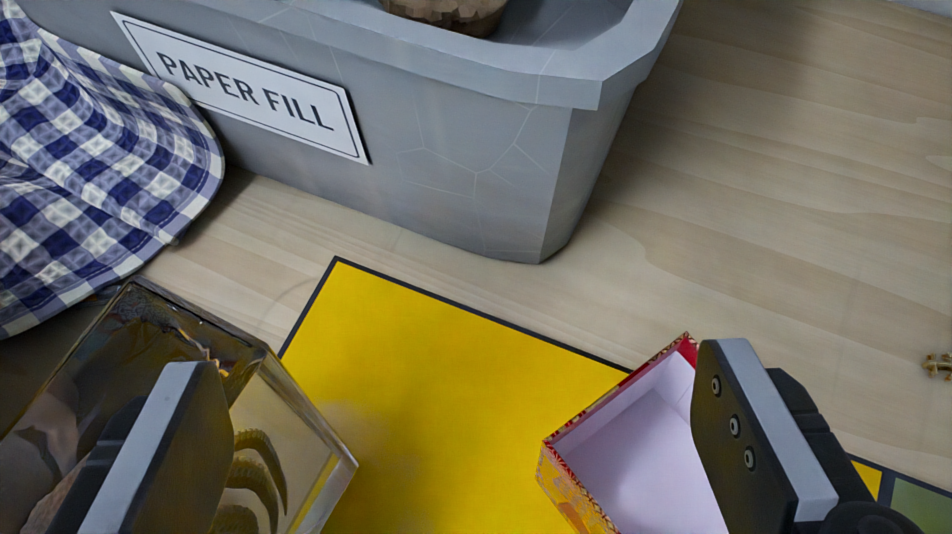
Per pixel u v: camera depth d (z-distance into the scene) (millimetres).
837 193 367
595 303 342
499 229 321
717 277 347
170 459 106
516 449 312
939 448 309
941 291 342
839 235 356
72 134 382
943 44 409
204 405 120
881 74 400
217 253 358
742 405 110
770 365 327
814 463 99
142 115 361
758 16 421
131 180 364
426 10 374
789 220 360
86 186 363
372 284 348
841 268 348
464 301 344
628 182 372
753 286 345
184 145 362
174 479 107
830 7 423
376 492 305
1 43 404
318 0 227
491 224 317
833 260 350
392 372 328
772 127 386
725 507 118
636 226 360
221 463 127
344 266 352
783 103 393
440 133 268
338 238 360
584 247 356
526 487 305
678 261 351
